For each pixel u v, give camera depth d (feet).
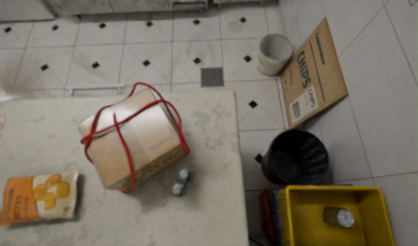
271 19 6.802
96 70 6.203
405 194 2.642
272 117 5.655
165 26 6.741
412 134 2.511
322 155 4.071
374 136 3.109
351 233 3.193
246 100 5.832
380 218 2.865
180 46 6.471
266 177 5.004
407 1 2.497
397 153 2.730
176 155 2.249
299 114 5.054
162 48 6.451
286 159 5.248
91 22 6.823
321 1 4.393
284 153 5.300
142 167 1.949
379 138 3.017
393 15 2.695
